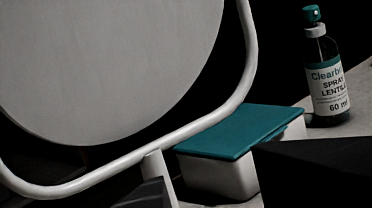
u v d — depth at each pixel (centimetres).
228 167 75.8
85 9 58.7
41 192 59.4
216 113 66.5
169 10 62.8
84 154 266.3
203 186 79.4
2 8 55.1
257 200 76.5
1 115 297.2
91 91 61.2
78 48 59.4
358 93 93.6
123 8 60.5
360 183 6.1
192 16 64.2
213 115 66.4
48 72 58.6
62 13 57.8
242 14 66.4
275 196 8.5
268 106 83.8
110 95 62.2
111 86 62.0
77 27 58.8
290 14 406.5
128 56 62.0
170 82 65.0
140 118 64.5
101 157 299.7
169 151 289.0
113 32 60.7
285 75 329.2
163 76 64.4
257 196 77.2
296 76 325.0
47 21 57.3
